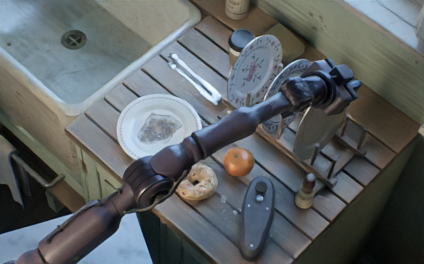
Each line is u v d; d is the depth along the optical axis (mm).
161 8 2255
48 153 2264
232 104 1911
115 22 2478
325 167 1923
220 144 1398
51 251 1386
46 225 1852
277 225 1837
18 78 2044
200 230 1820
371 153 1949
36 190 2869
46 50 2410
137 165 1379
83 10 2496
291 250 1807
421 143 2069
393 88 1982
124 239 1843
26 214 2819
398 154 1961
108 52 2417
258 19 2148
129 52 2421
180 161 1374
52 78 2358
